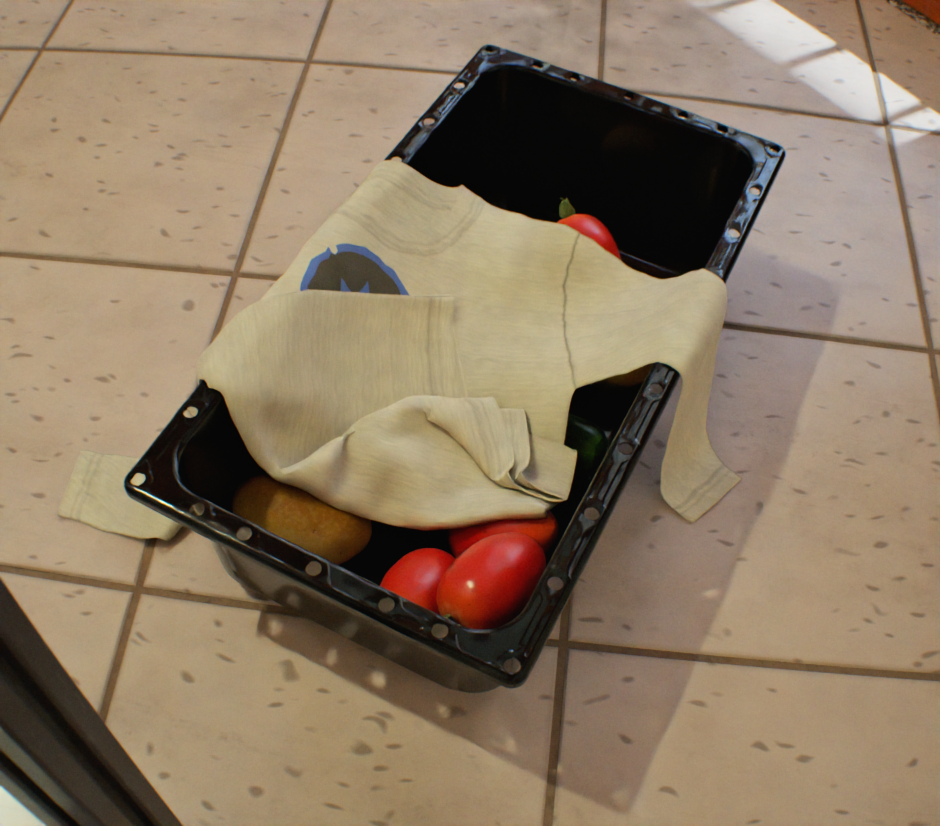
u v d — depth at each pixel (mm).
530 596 611
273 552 619
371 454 740
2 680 309
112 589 766
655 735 714
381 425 748
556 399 761
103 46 1127
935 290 953
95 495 805
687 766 702
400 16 1162
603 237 810
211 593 766
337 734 709
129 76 1097
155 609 757
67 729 376
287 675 732
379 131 1050
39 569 772
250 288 930
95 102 1072
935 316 935
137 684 724
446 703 724
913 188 1031
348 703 722
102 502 802
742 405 873
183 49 1124
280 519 726
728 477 830
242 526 627
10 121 1055
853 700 730
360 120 1059
